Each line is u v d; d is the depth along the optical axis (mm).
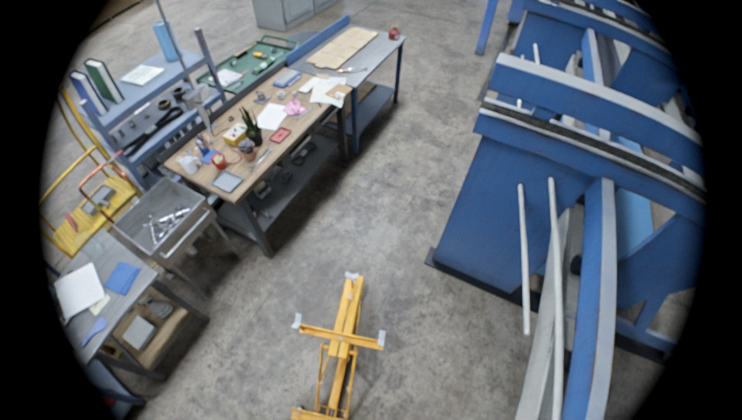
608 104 1013
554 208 1274
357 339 1676
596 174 1220
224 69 2835
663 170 1007
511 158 1428
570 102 1084
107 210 1841
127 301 1395
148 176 2235
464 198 1786
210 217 1950
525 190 1527
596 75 1778
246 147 1868
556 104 1118
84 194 1483
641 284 1586
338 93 2446
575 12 2302
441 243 2257
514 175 1492
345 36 3138
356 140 3090
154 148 1928
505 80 1151
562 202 1464
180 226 1733
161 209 2008
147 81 1805
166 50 1915
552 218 1249
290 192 2647
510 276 2151
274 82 2515
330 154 2967
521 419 1001
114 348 1958
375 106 3457
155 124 2021
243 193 1802
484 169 1556
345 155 3111
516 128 1260
